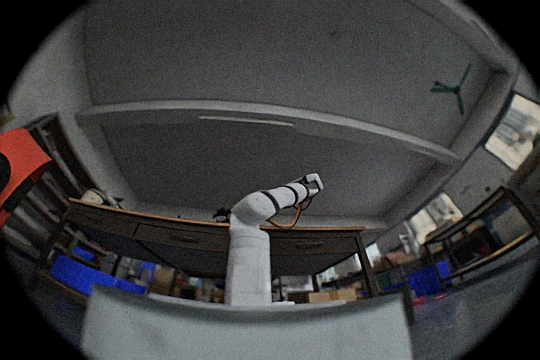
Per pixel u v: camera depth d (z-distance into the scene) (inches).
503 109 56.52
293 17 57.57
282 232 33.98
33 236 37.22
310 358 3.01
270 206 17.67
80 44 39.93
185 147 123.15
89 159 92.01
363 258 30.61
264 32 65.00
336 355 3.06
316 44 70.49
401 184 165.31
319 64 80.30
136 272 204.60
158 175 144.90
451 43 50.01
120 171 135.48
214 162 136.22
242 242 13.85
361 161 139.11
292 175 150.26
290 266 39.12
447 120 101.10
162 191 163.04
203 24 57.54
